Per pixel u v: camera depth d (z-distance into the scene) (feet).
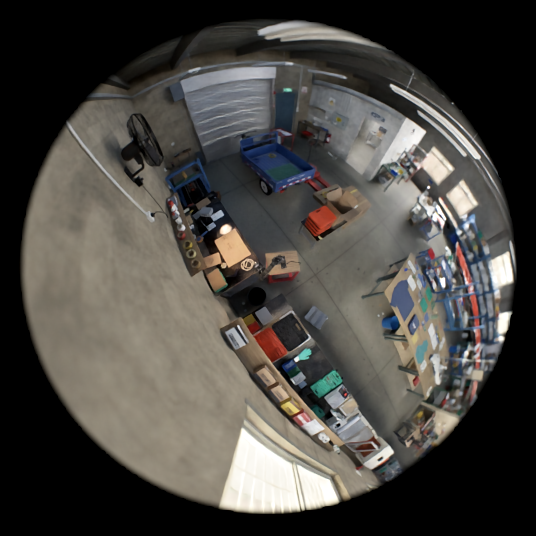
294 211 10.862
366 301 8.787
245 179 12.018
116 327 1.011
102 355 0.609
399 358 7.188
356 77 5.449
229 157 13.343
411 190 13.093
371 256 9.793
